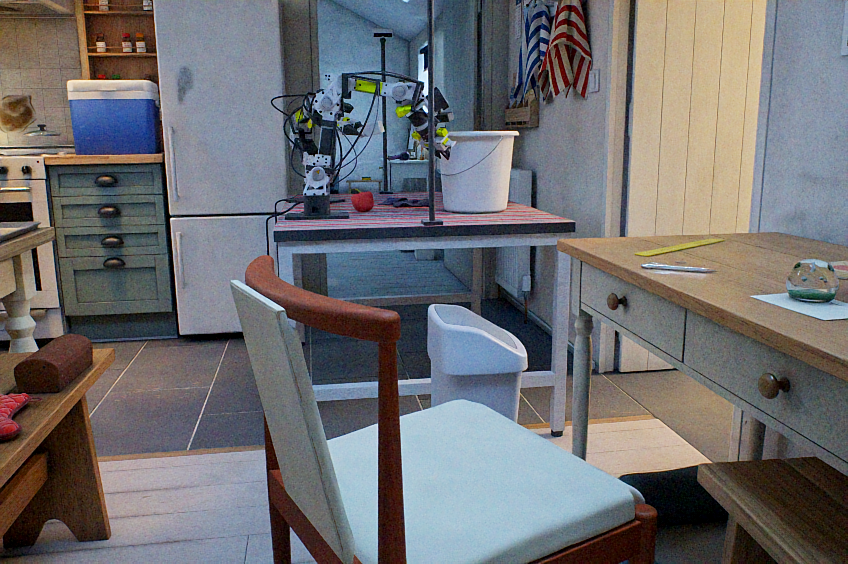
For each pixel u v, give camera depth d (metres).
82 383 1.577
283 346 0.843
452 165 2.407
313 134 3.968
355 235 2.086
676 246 1.520
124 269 3.375
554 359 2.287
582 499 1.001
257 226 3.381
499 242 2.169
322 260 4.117
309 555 1.686
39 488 1.622
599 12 2.789
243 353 3.270
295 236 2.059
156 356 3.236
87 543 1.739
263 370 0.981
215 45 3.189
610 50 2.706
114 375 2.981
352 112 7.858
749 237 1.663
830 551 0.907
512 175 3.726
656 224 2.829
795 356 0.849
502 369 1.799
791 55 1.697
